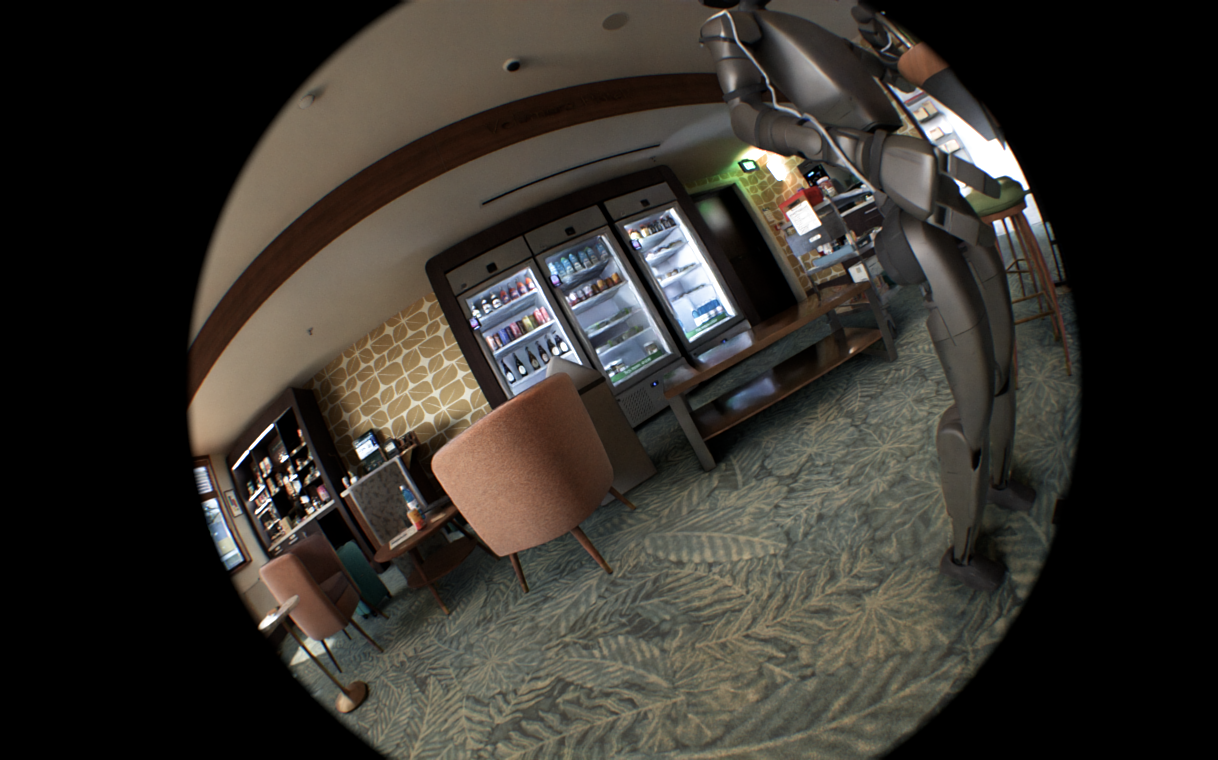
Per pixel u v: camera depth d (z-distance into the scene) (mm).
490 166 2157
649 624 930
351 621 1169
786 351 3150
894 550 663
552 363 1979
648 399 3363
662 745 462
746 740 397
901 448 1001
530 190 2863
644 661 777
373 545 2804
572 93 2154
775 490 1290
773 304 5396
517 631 1145
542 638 1051
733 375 3418
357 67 782
